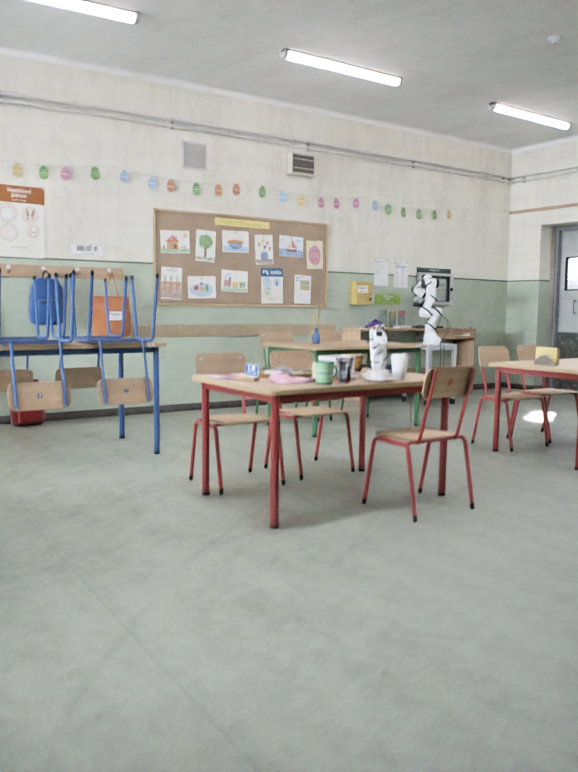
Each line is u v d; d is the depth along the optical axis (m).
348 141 7.606
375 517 3.380
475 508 3.549
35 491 3.770
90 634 2.118
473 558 2.823
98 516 3.335
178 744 1.581
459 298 8.761
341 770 1.496
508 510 3.516
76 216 6.103
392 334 8.216
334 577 2.610
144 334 6.547
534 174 8.704
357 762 1.524
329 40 5.452
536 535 3.120
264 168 7.074
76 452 4.810
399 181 8.051
